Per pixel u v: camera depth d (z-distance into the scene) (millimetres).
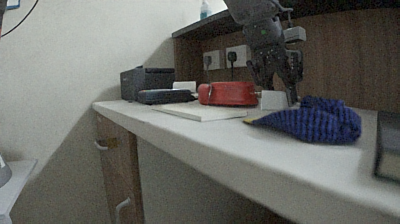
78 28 735
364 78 339
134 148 412
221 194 562
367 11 274
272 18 290
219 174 151
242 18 299
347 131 117
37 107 716
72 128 797
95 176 875
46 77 714
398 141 63
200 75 1002
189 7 951
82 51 762
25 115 697
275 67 311
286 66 313
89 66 787
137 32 854
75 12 714
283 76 305
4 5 304
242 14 294
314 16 438
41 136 740
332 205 69
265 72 345
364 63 330
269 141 156
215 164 155
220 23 660
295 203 90
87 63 781
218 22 649
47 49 694
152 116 327
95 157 862
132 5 818
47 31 679
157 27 893
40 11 645
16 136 689
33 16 637
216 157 153
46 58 699
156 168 442
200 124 244
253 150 138
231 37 790
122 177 516
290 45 549
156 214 464
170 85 750
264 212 729
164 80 732
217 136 183
